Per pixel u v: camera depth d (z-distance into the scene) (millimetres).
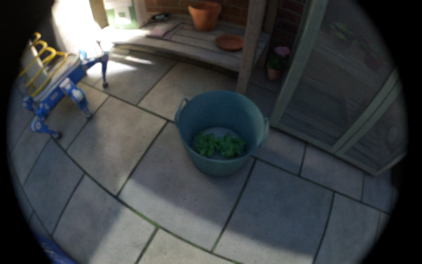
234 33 900
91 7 872
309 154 804
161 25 913
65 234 552
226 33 892
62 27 746
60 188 675
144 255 563
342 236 565
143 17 911
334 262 499
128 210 660
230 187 727
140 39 872
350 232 567
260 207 679
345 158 732
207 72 1096
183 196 705
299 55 505
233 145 766
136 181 731
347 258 493
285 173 756
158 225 638
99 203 663
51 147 798
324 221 622
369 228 552
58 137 806
